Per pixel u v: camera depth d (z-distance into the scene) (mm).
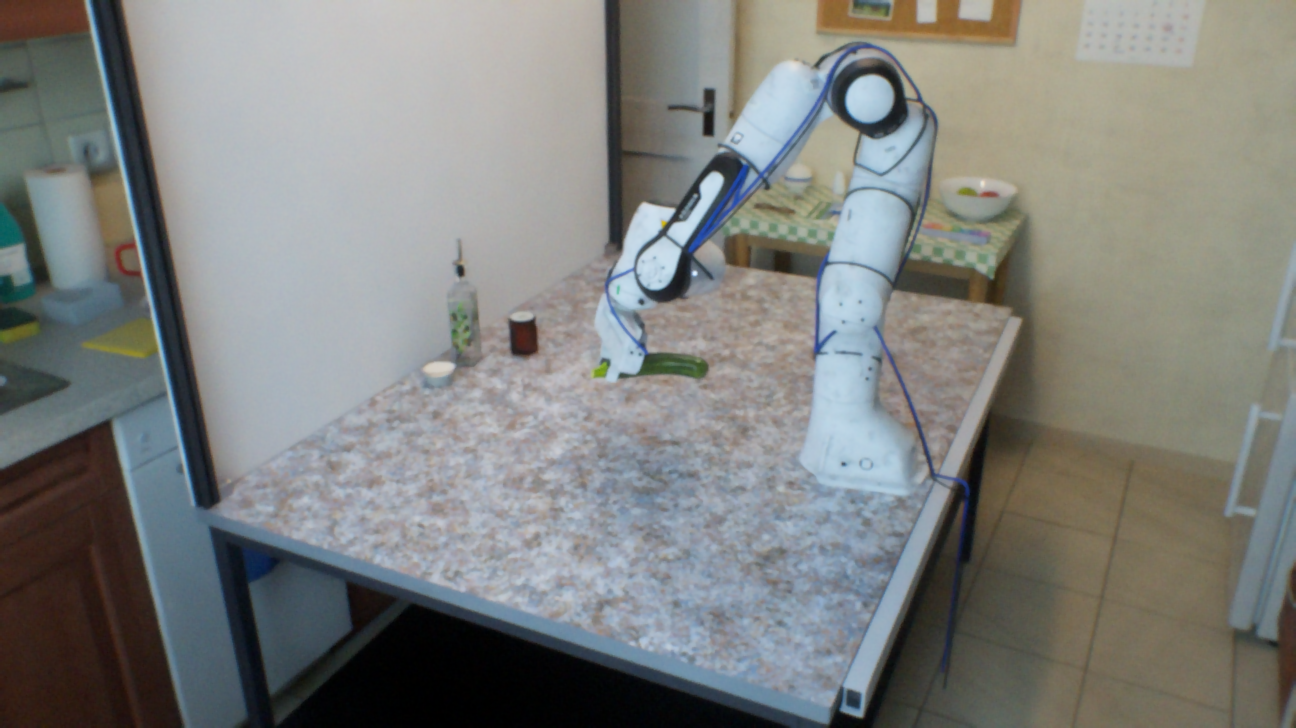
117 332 1915
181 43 1567
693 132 3348
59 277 2128
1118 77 2958
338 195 1930
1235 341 3067
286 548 1684
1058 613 2629
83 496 1731
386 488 1802
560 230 2694
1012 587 2727
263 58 1713
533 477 1835
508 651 2158
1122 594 2699
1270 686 2389
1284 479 2334
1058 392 3368
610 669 2108
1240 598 2477
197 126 1620
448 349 2336
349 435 1975
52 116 2157
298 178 1831
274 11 1717
